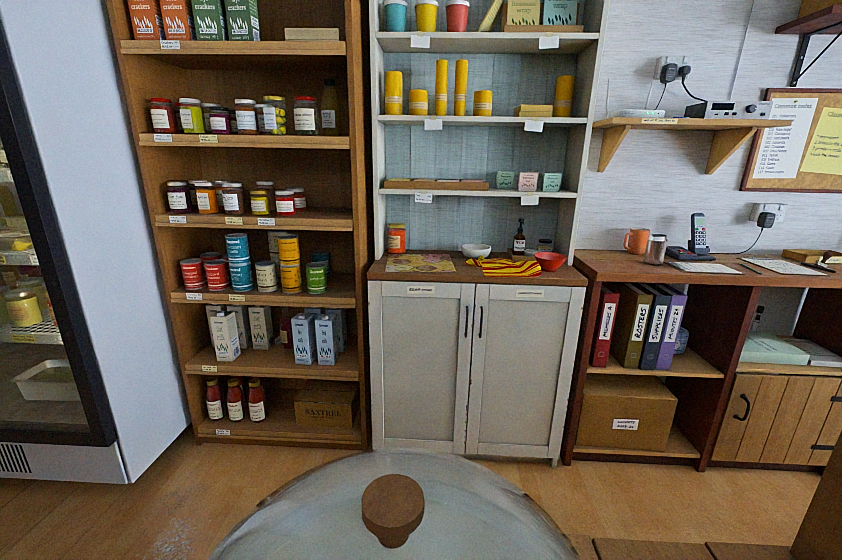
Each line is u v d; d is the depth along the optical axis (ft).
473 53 4.843
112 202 4.229
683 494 4.990
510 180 5.078
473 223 5.518
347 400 5.548
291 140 4.259
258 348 5.653
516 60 4.853
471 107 5.047
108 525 4.438
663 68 4.729
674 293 4.835
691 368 5.036
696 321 5.464
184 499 4.789
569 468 5.378
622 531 4.477
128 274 4.477
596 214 5.473
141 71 4.336
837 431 5.011
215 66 4.854
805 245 5.468
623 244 5.293
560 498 4.899
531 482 5.134
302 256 5.796
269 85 5.081
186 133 4.480
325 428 5.597
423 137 5.190
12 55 3.218
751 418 5.014
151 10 4.032
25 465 4.581
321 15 4.802
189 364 5.245
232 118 4.696
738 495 4.990
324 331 5.104
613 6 4.692
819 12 4.122
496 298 4.553
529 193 4.705
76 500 4.749
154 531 4.377
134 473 4.661
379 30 4.519
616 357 5.209
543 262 4.571
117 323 4.345
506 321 4.663
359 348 5.040
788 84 4.861
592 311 4.684
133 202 4.518
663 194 5.345
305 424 5.642
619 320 5.156
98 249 4.073
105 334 4.192
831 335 5.243
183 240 5.136
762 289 5.696
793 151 5.052
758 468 5.415
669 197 5.354
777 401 4.919
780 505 4.855
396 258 5.113
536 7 4.419
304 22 4.835
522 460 5.467
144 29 4.094
